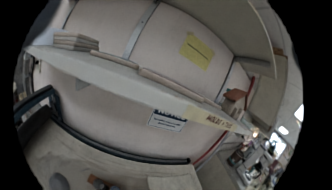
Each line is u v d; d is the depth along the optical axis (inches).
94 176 7.18
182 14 8.78
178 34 10.27
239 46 8.13
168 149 19.79
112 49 10.09
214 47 11.30
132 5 7.39
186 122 16.60
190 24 9.59
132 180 10.26
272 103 8.73
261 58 5.33
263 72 6.99
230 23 5.34
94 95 12.34
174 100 3.11
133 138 16.88
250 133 7.10
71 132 11.99
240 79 14.40
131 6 7.46
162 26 9.59
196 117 3.54
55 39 2.09
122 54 10.64
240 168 12.96
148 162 16.77
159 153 20.17
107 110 13.71
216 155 23.83
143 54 11.05
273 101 8.38
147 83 2.96
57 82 9.62
